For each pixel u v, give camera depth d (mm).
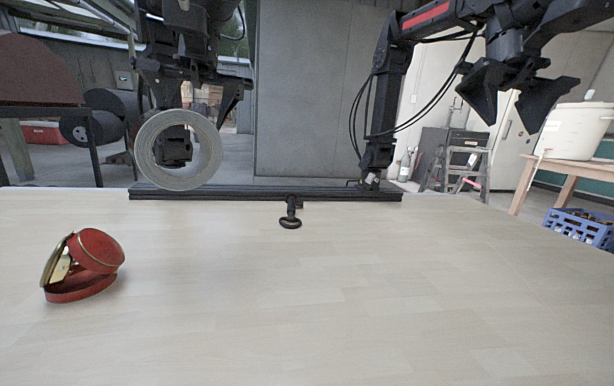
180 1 268
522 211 3023
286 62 3266
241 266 403
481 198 2436
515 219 695
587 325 345
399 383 245
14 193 622
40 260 387
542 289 407
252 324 297
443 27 510
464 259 473
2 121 2603
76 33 38357
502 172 3625
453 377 256
